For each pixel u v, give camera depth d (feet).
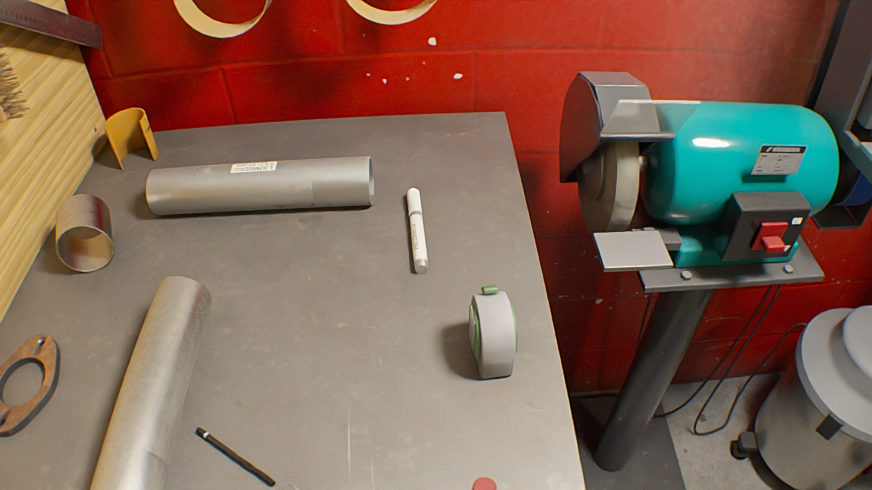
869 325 3.371
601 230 2.414
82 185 2.669
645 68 2.892
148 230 2.393
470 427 1.694
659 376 3.428
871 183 2.060
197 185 2.331
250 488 1.552
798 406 3.670
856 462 3.430
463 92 2.989
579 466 1.583
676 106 2.324
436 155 2.719
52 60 2.375
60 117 2.478
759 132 2.211
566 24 2.727
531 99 3.024
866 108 2.091
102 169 2.762
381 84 2.945
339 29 2.724
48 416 1.700
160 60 2.778
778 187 2.228
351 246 2.283
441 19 2.705
